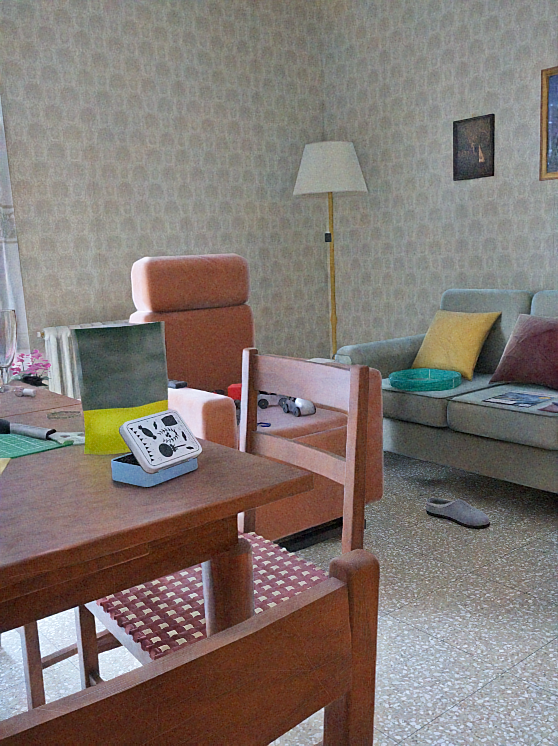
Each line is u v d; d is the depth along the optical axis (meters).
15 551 0.742
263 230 4.327
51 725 0.344
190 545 0.954
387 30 4.044
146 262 2.711
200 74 3.948
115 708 0.362
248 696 0.417
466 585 2.288
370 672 0.496
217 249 4.135
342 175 3.845
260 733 0.426
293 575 1.368
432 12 3.799
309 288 4.603
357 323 4.540
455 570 2.396
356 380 1.257
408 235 4.127
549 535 2.648
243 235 4.239
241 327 2.982
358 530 1.289
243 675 0.413
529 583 2.283
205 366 2.890
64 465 1.046
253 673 0.418
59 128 3.493
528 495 3.073
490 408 2.826
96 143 3.618
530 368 3.057
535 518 2.815
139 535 0.803
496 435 2.815
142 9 3.698
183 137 3.923
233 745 0.414
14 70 3.335
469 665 1.853
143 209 3.817
